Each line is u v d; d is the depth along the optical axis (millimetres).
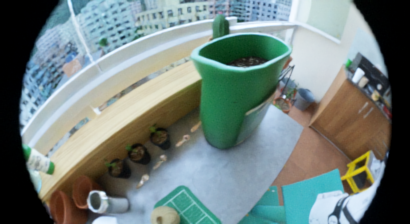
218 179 342
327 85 1257
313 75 1378
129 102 295
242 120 275
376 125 494
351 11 407
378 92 416
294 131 425
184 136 437
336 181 298
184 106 469
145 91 318
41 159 119
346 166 917
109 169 297
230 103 236
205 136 403
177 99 421
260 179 330
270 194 943
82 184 246
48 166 137
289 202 302
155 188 325
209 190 322
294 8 995
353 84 628
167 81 340
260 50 342
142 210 277
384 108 389
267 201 905
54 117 211
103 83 295
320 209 227
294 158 1149
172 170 363
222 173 353
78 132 237
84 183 253
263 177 333
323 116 1117
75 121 291
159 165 373
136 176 346
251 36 307
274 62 183
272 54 324
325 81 1257
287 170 1078
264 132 434
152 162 379
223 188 323
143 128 383
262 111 304
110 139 235
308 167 1053
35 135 164
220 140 343
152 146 417
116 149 339
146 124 383
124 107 284
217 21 306
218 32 327
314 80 1404
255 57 347
